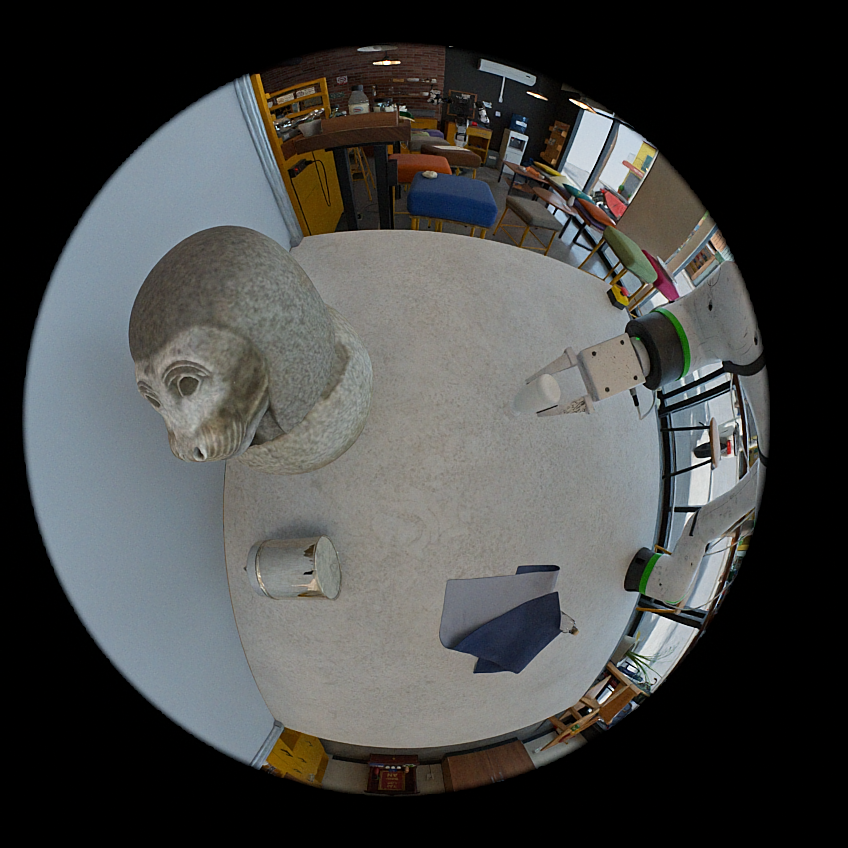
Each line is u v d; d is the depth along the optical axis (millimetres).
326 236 582
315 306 155
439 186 604
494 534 394
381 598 370
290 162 536
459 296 510
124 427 167
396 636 346
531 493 409
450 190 596
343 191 637
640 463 406
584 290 532
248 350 114
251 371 120
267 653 319
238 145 148
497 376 463
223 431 113
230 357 104
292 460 213
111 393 138
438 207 643
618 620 286
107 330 109
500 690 275
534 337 485
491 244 564
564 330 492
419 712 265
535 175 1372
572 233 1630
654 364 151
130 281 123
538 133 1023
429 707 271
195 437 106
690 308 81
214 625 261
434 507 410
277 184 346
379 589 375
